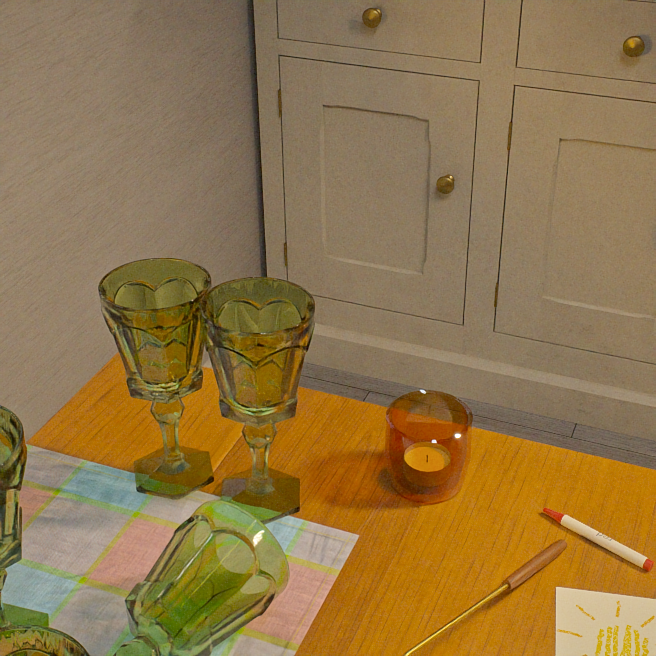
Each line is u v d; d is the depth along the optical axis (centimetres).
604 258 199.1
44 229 155.8
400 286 218.1
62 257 161.4
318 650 74.5
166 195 186.8
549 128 189.4
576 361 211.5
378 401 223.0
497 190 199.2
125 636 75.5
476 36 186.0
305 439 93.5
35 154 150.4
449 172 201.0
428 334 221.5
